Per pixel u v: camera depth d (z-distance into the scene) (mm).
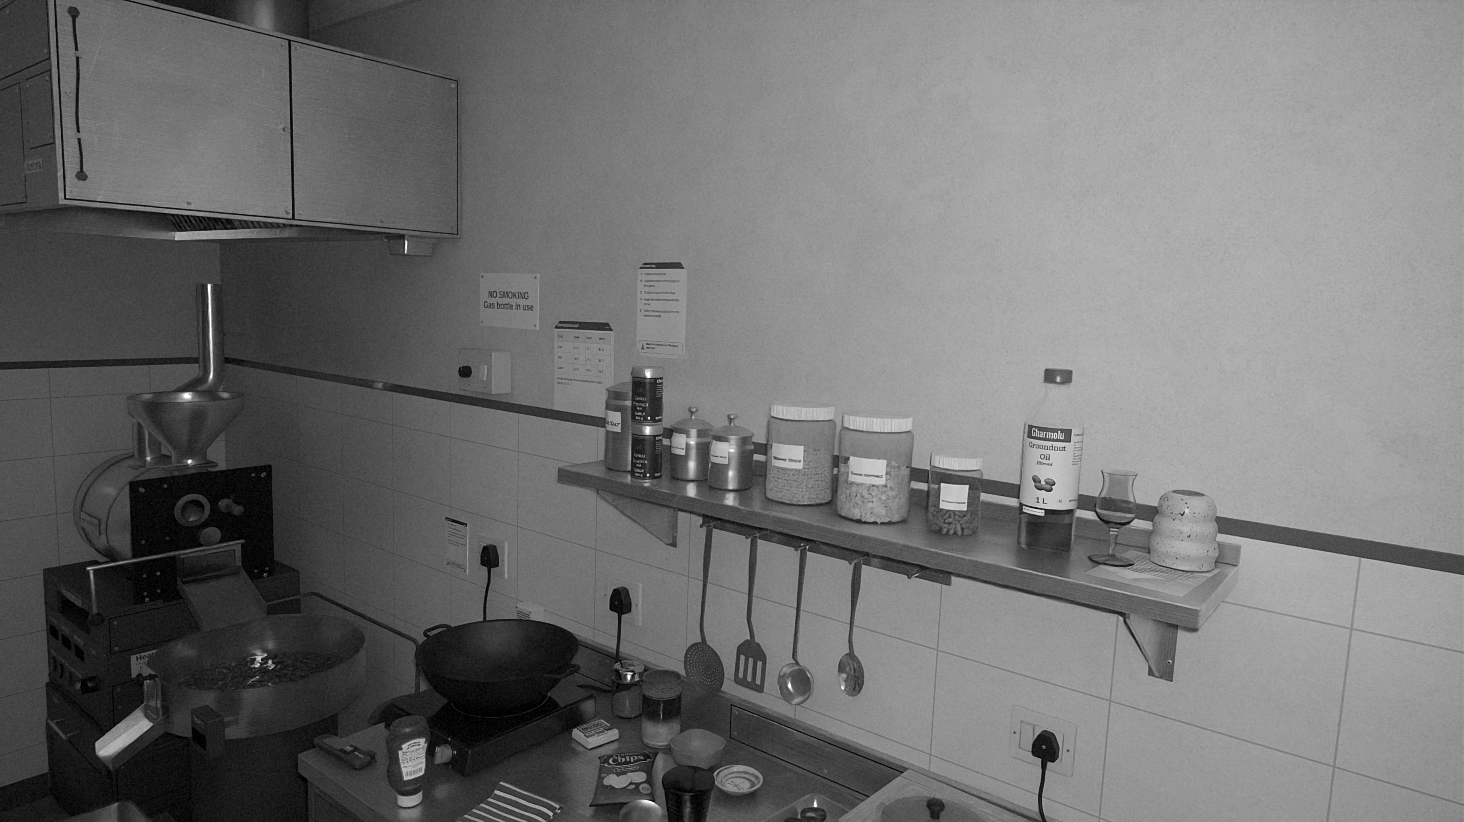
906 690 1668
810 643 1797
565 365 2206
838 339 1712
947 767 1626
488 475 2428
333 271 2877
